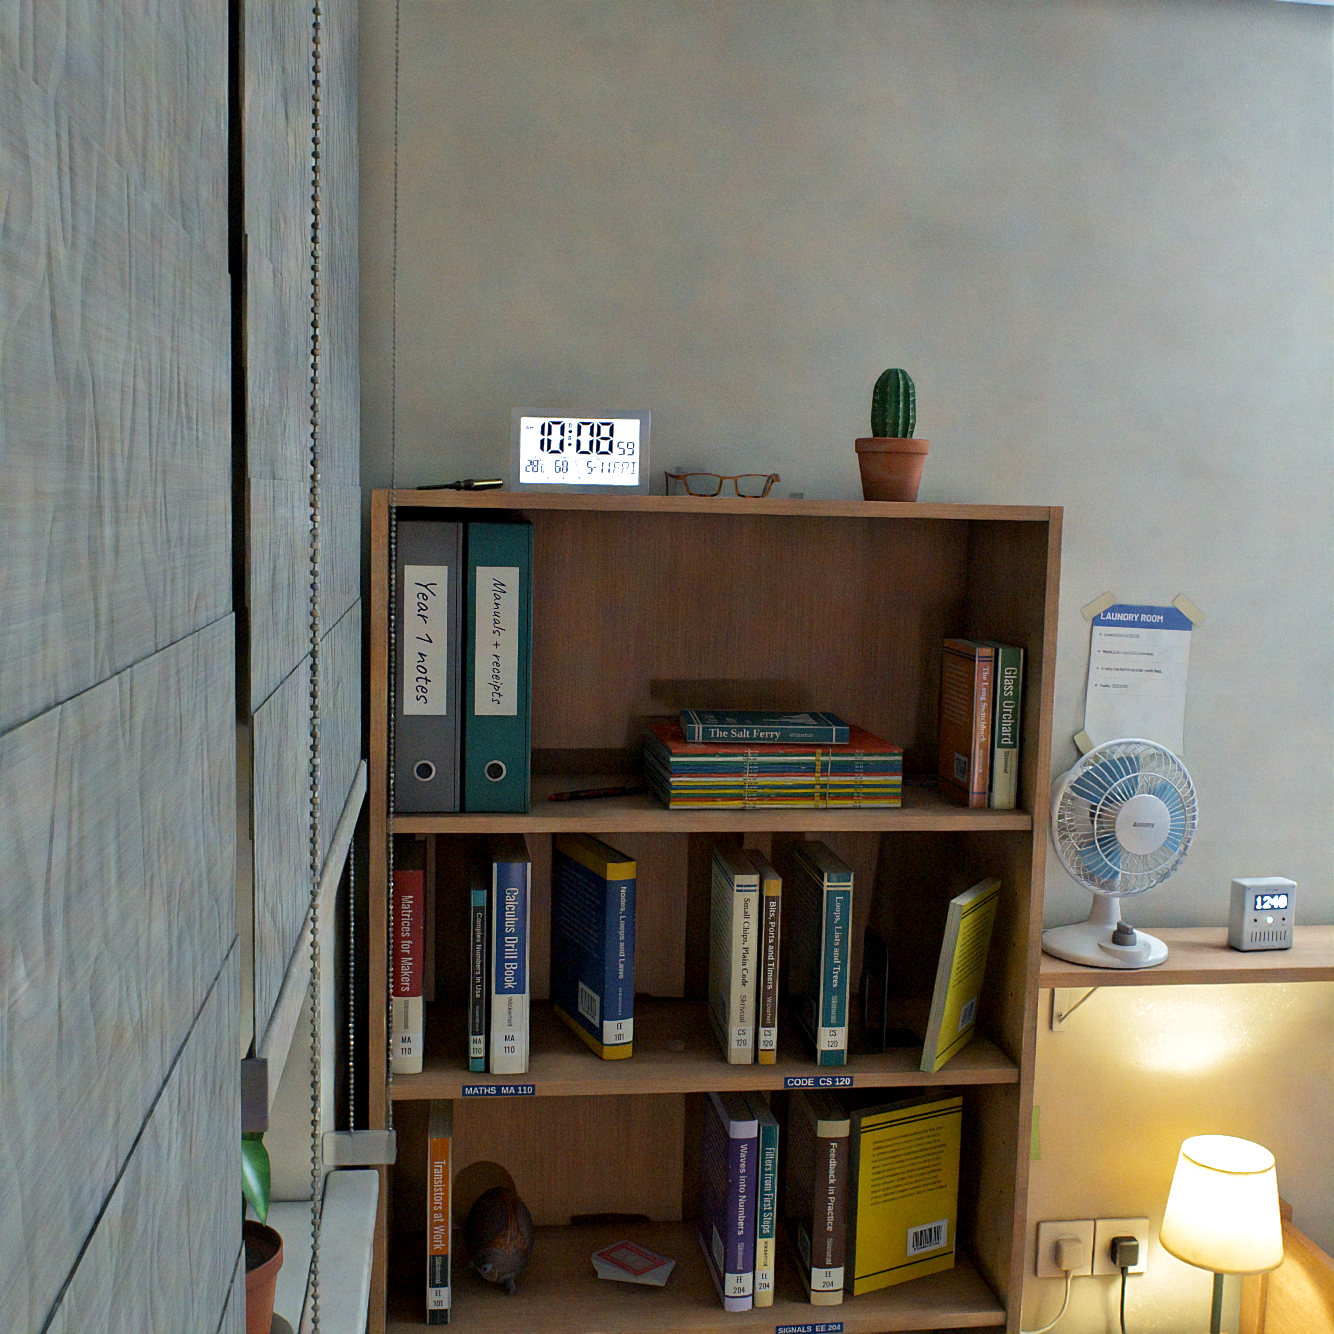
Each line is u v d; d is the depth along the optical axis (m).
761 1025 1.906
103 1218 0.423
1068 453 2.166
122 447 0.451
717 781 1.863
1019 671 1.903
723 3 2.038
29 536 0.353
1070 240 2.134
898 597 2.125
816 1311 1.938
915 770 2.154
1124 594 2.198
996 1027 1.997
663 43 2.033
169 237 0.521
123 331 0.451
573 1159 2.147
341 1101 1.929
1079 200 2.130
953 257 2.115
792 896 2.063
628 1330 1.883
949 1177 2.039
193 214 0.575
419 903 1.831
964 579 2.135
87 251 0.405
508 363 2.050
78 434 0.398
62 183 0.378
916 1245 2.023
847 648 2.123
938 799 1.971
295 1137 1.614
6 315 0.332
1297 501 2.219
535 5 2.006
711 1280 2.010
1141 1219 2.297
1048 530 1.841
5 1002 0.332
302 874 0.976
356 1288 1.445
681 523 2.074
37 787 0.357
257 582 0.747
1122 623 2.201
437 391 2.042
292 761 0.908
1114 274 2.147
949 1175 2.038
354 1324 1.381
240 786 1.568
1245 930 2.134
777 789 1.877
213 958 0.627
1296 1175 2.333
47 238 0.365
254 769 0.733
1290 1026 2.305
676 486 2.074
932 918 2.180
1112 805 2.020
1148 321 2.161
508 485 2.067
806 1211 1.991
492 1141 2.129
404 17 1.986
